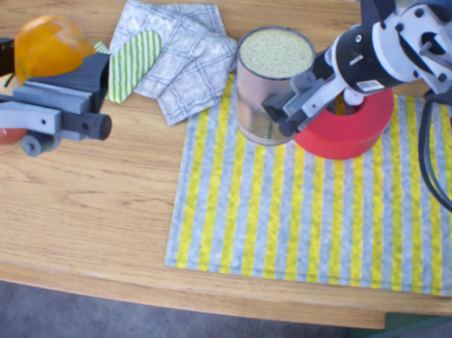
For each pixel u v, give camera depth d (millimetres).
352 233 604
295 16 759
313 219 611
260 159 646
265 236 602
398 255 591
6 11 768
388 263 587
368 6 312
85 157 650
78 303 1321
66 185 633
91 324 1297
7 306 1311
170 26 694
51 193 627
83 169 643
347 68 351
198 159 646
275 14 761
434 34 278
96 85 236
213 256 591
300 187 629
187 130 664
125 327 1295
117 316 1308
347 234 603
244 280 582
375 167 642
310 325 1302
